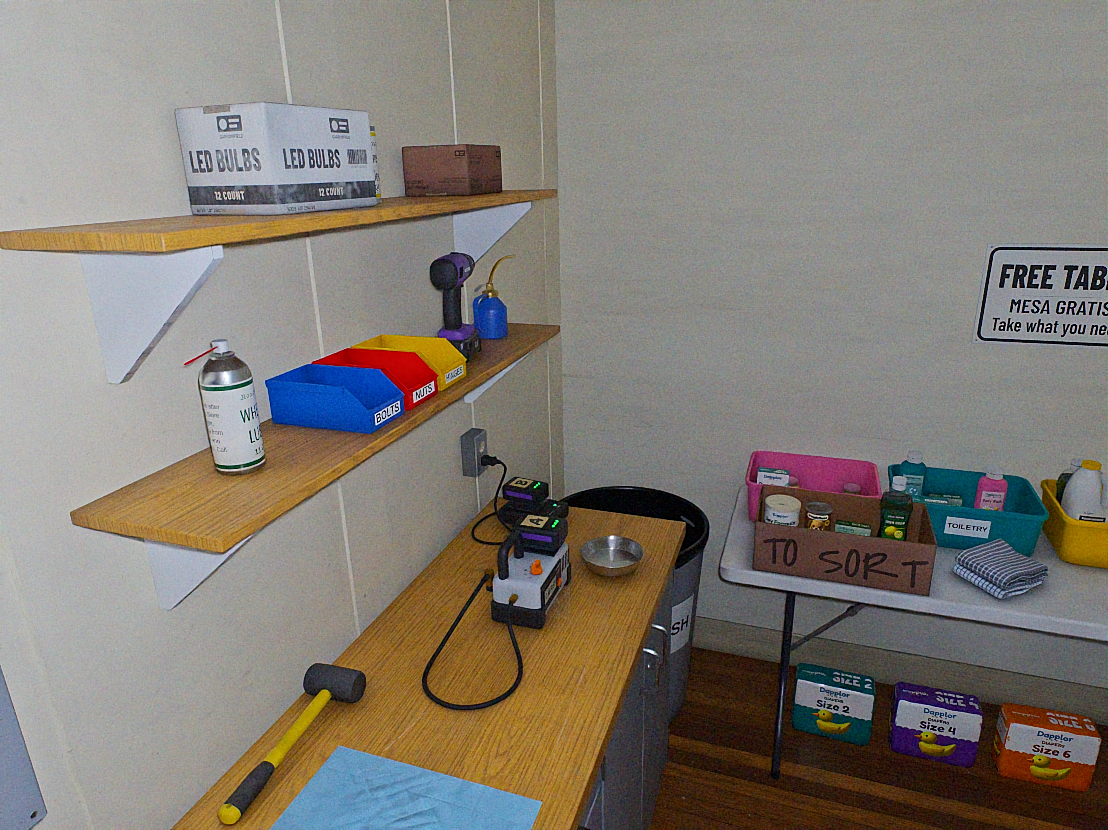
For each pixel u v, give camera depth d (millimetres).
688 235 2390
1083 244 2030
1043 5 1903
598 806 1336
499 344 1700
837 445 2438
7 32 789
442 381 1352
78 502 915
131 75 934
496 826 1057
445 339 1434
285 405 1181
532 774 1147
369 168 1119
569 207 2496
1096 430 2164
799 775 2249
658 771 2028
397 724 1258
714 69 2212
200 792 1154
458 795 1111
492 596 1627
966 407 2266
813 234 2261
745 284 2377
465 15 1760
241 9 1097
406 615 1566
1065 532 1978
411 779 1142
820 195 2221
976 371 2225
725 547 2128
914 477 2248
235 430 976
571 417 2743
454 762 1174
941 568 1987
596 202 2460
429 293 1710
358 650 1456
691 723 2470
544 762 1170
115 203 928
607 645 1451
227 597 1174
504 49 1986
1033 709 2195
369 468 1533
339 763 1177
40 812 775
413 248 1625
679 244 2409
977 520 2028
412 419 1210
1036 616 1775
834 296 2296
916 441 2348
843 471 2380
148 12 949
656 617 1771
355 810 1090
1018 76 1966
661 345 2537
